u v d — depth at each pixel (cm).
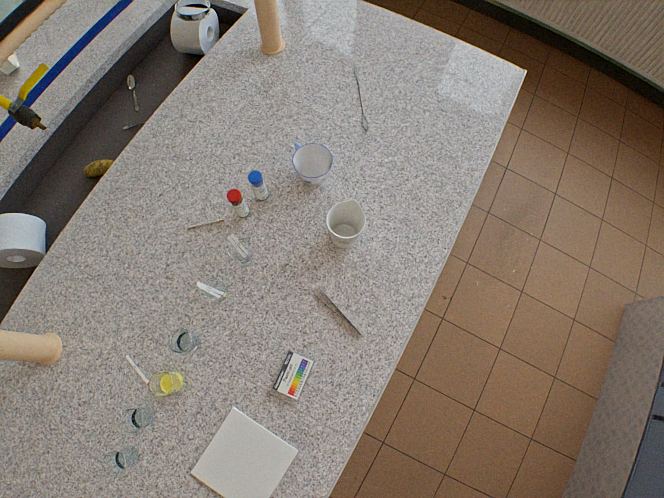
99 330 69.6
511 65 92.9
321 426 65.3
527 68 205.5
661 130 195.8
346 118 85.9
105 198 78.6
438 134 85.1
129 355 68.3
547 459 140.6
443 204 79.5
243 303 72.1
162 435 64.0
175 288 72.7
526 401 148.3
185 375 67.5
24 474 60.0
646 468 104.3
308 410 66.2
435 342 155.8
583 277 165.8
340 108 86.8
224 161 81.8
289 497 61.3
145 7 98.1
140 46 99.9
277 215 77.9
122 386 66.4
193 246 75.5
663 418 110.4
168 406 65.6
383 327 71.1
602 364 153.1
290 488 61.8
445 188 80.7
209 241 75.9
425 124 85.9
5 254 73.3
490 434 144.1
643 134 194.0
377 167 82.0
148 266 74.0
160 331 70.0
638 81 197.2
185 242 75.7
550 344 155.9
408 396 148.8
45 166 90.2
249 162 81.8
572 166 184.8
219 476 61.6
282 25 95.4
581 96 200.6
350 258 75.3
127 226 76.6
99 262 74.0
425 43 94.3
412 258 75.6
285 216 77.9
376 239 76.7
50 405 64.6
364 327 71.1
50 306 70.7
